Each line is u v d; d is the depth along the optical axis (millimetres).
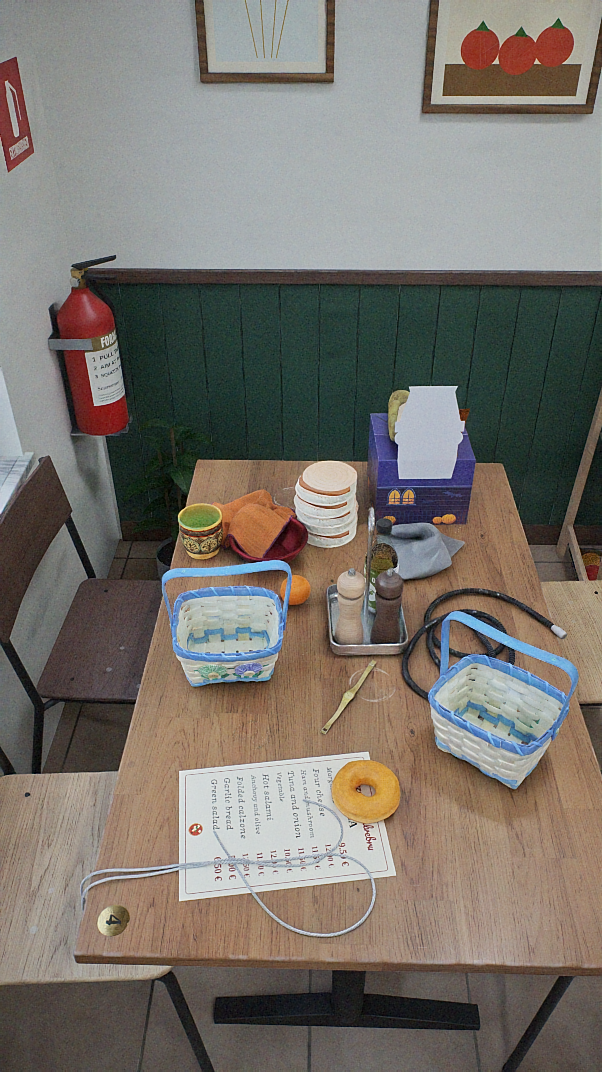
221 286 2378
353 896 1089
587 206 2237
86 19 1990
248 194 2231
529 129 2123
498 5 1956
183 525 1616
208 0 1959
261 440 2689
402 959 1022
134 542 2947
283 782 1232
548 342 2467
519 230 2278
